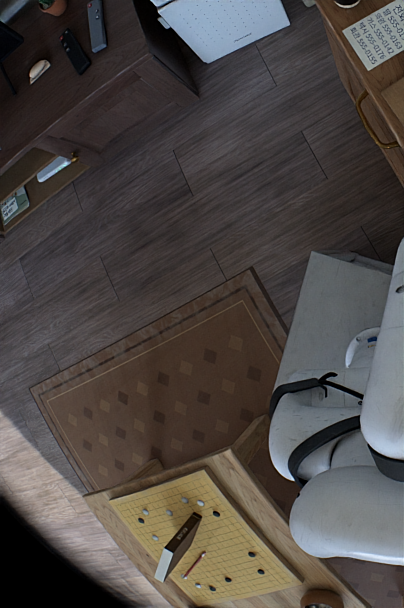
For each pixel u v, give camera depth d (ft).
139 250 5.071
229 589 2.821
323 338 2.783
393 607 4.065
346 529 0.823
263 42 5.631
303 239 5.162
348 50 3.112
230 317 4.936
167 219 5.162
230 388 4.754
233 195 5.243
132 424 4.565
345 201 5.259
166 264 5.050
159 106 4.846
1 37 3.343
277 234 5.166
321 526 0.827
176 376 4.750
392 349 0.926
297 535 0.843
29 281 4.898
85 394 4.604
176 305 4.953
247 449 3.743
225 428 4.638
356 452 1.308
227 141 5.371
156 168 5.283
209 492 3.098
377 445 0.833
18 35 3.549
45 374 4.627
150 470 4.164
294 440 1.426
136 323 4.880
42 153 4.393
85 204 5.159
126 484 3.134
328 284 2.855
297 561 3.044
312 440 1.408
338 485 0.909
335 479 0.931
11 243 4.992
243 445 3.731
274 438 1.444
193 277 5.032
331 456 1.435
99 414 4.557
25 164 4.359
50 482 4.209
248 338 4.893
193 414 4.655
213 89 5.498
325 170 5.326
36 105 3.736
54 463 4.305
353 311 2.824
